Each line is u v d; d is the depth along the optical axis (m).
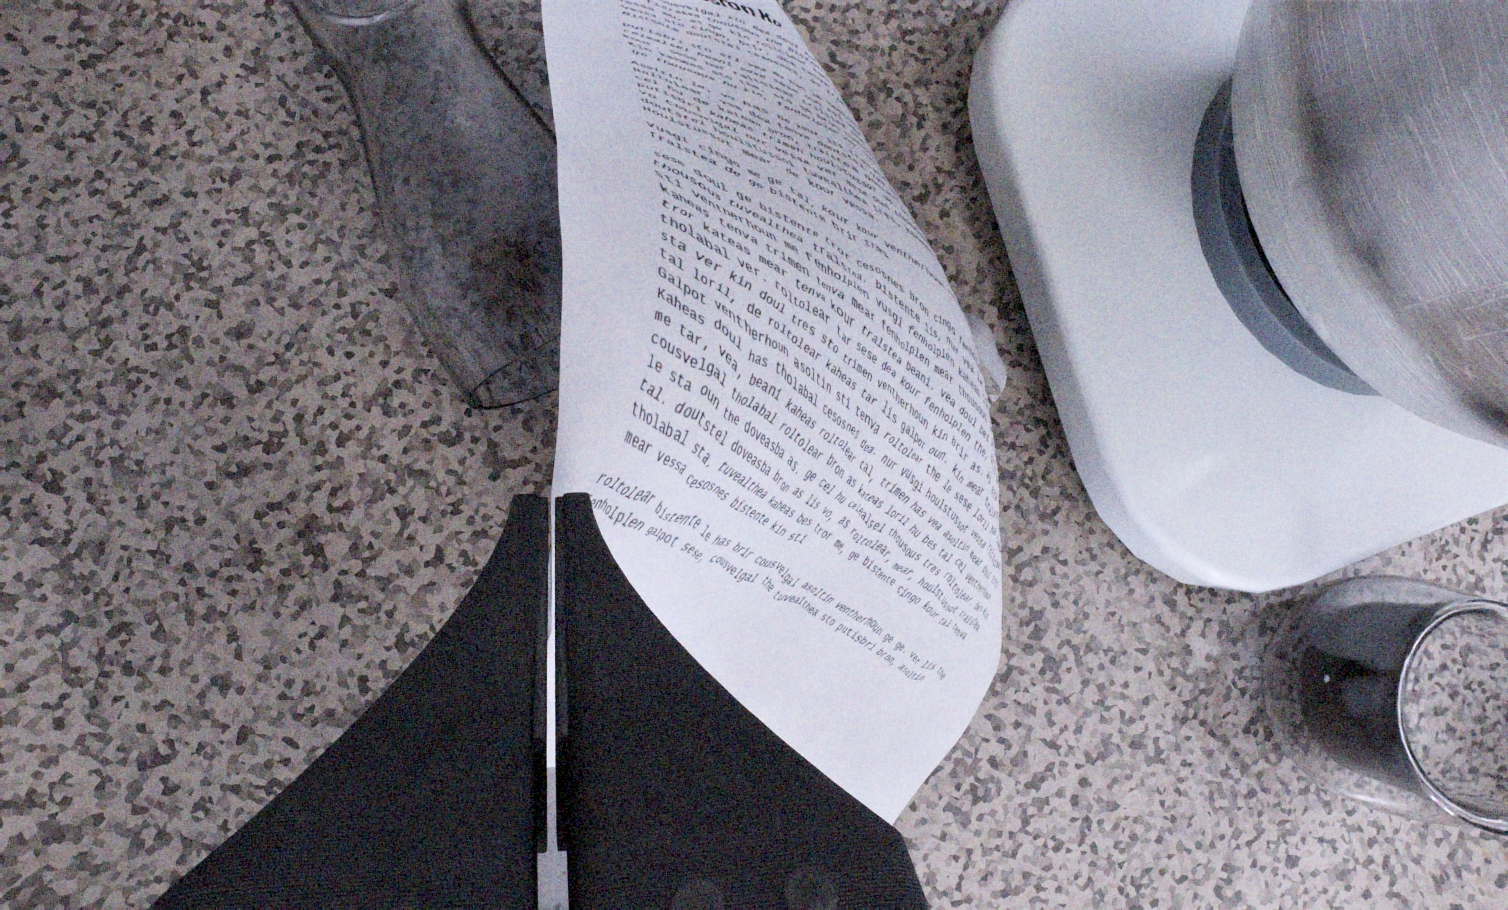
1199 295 0.295
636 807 0.080
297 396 0.280
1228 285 0.293
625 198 0.165
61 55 0.282
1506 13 0.152
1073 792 0.301
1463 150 0.164
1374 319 0.207
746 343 0.175
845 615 0.235
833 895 0.073
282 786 0.264
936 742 0.285
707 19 0.267
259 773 0.263
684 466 0.165
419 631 0.276
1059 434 0.317
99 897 0.253
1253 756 0.313
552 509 0.138
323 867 0.071
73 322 0.272
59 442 0.267
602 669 0.097
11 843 0.252
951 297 0.242
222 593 0.269
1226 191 0.288
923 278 0.233
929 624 0.252
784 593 0.217
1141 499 0.283
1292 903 0.308
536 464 0.288
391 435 0.283
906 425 0.218
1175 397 0.289
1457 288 0.179
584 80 0.196
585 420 0.138
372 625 0.274
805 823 0.080
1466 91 0.160
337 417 0.281
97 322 0.273
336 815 0.076
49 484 0.265
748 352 0.176
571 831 0.080
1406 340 0.201
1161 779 0.306
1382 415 0.301
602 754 0.086
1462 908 0.317
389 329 0.287
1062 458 0.316
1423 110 0.169
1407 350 0.203
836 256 0.209
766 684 0.234
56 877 0.252
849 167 0.241
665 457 0.159
